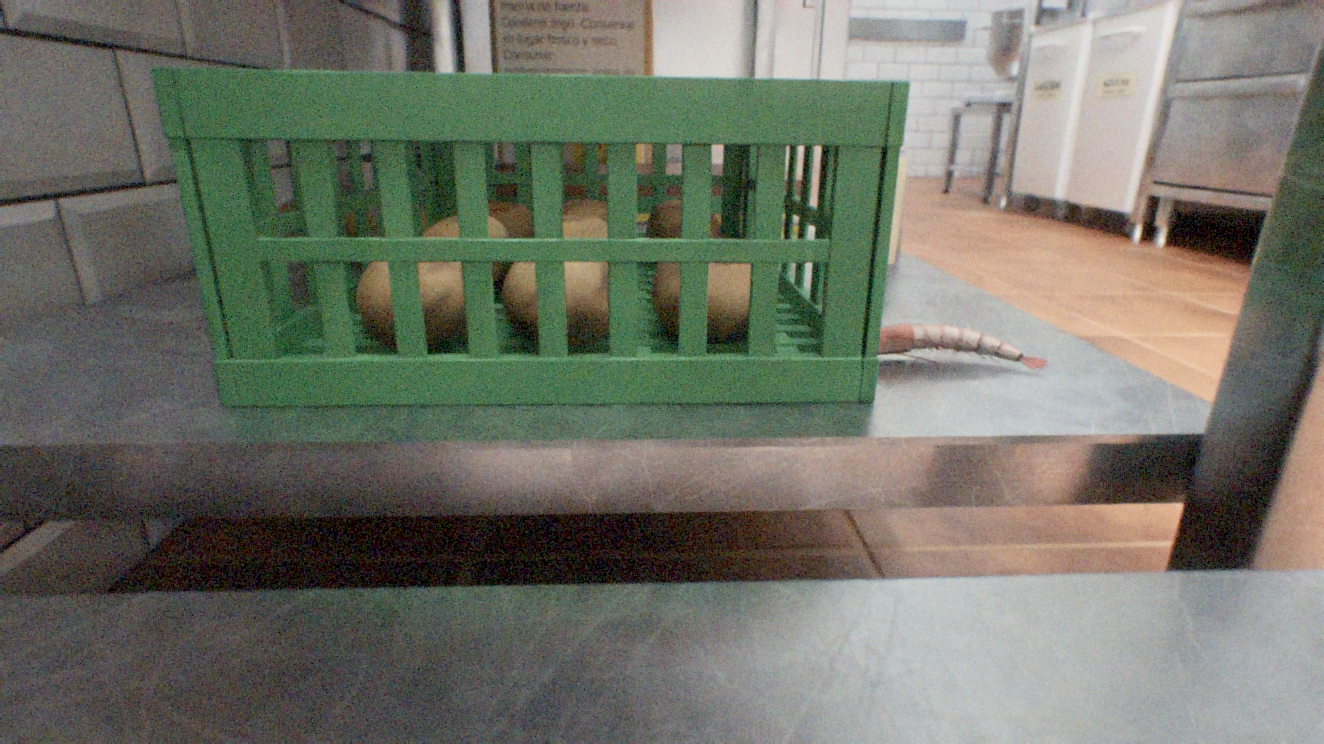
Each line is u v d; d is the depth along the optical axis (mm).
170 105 288
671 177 688
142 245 600
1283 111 1781
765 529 665
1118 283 1723
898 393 361
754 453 312
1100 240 2367
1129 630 170
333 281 318
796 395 345
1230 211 2378
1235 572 193
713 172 947
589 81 294
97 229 550
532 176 307
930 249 2144
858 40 4679
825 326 335
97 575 547
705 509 320
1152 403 353
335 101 291
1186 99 2084
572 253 318
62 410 325
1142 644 166
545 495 313
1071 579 189
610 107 298
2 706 144
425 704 146
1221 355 1190
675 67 1526
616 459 309
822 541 647
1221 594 184
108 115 563
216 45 711
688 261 323
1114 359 418
